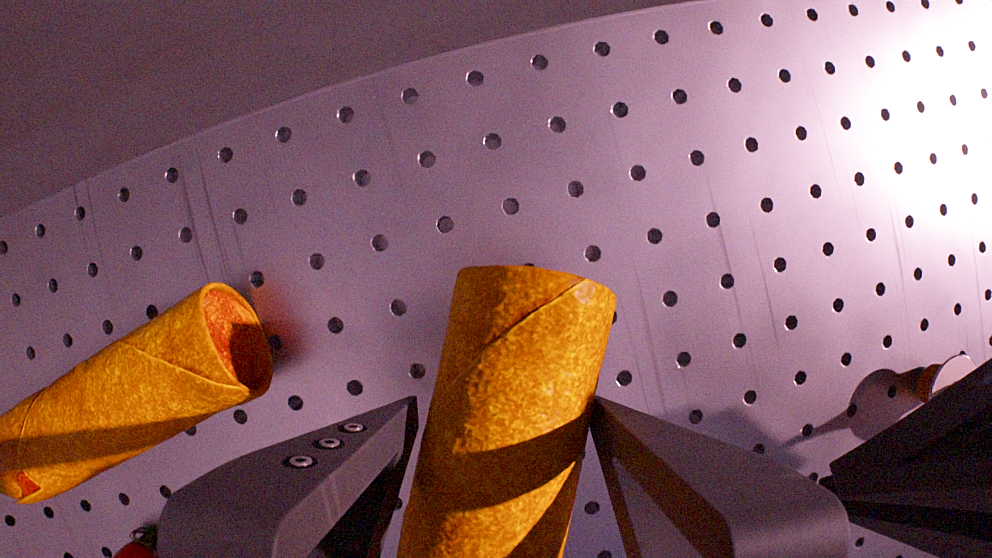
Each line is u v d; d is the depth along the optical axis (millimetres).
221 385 158
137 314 195
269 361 192
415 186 199
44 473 158
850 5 205
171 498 67
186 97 483
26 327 192
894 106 208
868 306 213
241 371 179
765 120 205
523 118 199
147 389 156
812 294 211
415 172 198
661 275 206
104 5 280
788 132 206
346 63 541
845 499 114
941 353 218
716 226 207
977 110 211
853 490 113
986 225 215
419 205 199
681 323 208
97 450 160
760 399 212
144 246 194
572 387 125
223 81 480
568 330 123
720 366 210
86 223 191
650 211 204
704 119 203
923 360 217
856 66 206
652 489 95
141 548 189
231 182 194
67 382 160
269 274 198
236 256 196
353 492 94
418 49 560
